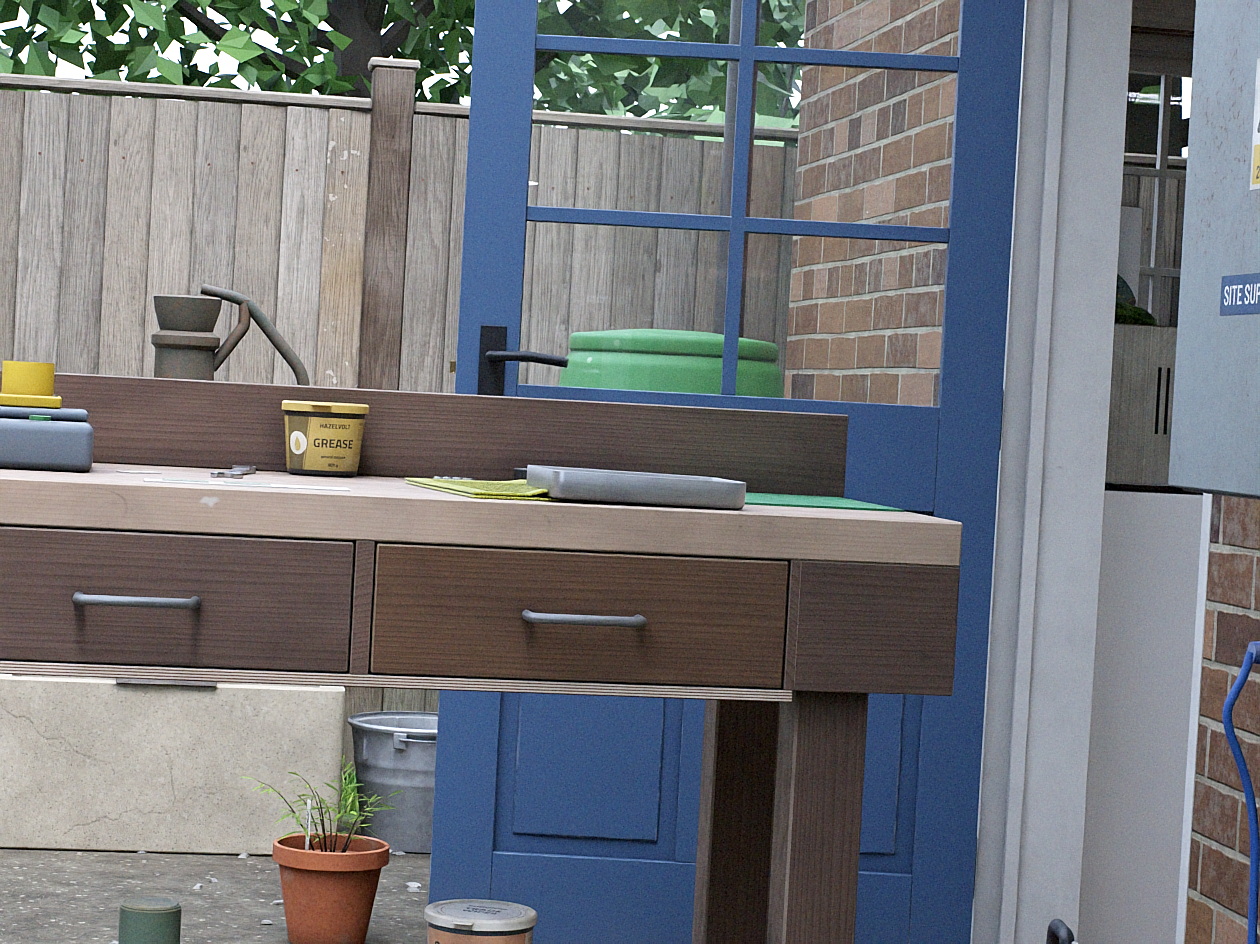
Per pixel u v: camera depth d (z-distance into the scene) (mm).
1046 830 4356
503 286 4276
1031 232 4314
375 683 2571
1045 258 4307
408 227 6407
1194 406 2734
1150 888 4604
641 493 2624
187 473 2843
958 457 4273
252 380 6367
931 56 4262
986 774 4336
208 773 5337
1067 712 4354
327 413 2946
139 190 6310
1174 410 2790
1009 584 4330
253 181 6348
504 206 4273
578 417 3097
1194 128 2771
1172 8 5879
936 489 4275
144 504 2529
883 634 2649
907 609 2652
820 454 3144
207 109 6323
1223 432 2653
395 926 4745
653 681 2613
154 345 6016
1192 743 3435
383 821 5494
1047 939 3196
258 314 6057
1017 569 4331
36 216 6269
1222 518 3372
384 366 6410
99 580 2525
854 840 2678
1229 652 3328
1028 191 4311
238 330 6052
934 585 2655
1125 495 4570
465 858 4303
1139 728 4590
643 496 2625
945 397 4270
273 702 5352
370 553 2565
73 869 5112
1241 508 3312
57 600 2519
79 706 5291
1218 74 2711
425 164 6410
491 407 3080
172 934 2691
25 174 6259
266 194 6357
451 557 2577
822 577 2637
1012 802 4332
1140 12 5867
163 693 5317
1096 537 4351
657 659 2613
